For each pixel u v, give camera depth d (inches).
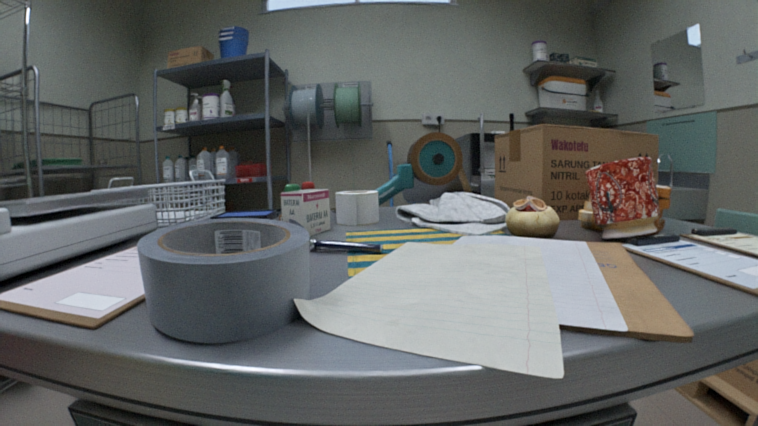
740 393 26.96
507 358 4.97
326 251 12.99
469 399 4.89
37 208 8.91
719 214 47.51
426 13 84.20
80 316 5.85
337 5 83.37
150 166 91.24
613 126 82.77
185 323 5.38
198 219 22.71
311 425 4.97
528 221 13.49
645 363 4.87
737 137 42.48
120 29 73.50
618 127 80.47
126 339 5.36
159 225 20.05
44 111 52.30
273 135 90.11
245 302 5.71
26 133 37.19
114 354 4.86
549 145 17.85
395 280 9.18
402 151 90.97
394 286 8.70
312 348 5.65
